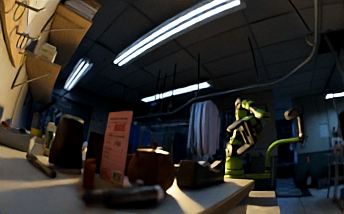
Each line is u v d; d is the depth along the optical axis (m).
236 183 0.360
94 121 4.836
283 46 2.019
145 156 0.239
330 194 1.565
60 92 3.974
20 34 0.232
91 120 4.749
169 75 3.515
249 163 3.184
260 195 0.666
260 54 2.379
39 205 0.075
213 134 1.995
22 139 0.238
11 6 0.133
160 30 1.830
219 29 2.014
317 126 3.043
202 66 3.027
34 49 0.535
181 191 0.265
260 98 3.694
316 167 2.695
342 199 0.968
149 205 0.165
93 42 2.458
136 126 3.320
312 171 2.738
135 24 2.056
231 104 4.234
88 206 0.117
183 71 3.283
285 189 2.949
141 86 4.213
